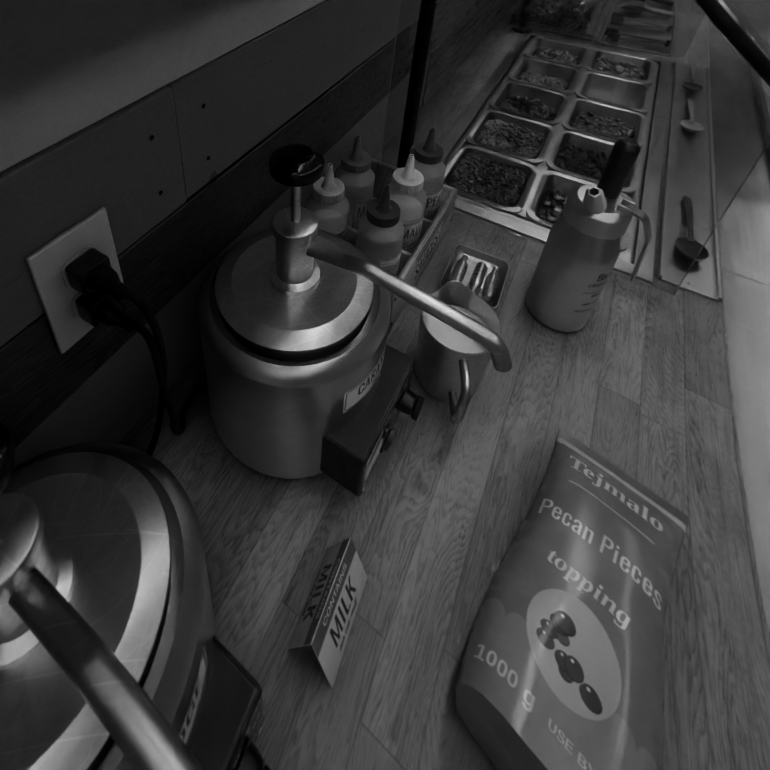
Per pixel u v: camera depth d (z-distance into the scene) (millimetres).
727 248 922
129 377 570
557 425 625
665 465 596
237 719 369
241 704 374
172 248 558
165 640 325
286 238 476
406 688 448
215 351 490
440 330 636
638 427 628
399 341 712
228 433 553
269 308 498
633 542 478
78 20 379
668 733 443
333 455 521
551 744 377
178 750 241
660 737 394
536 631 419
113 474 378
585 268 662
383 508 548
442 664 460
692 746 440
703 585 515
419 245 748
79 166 416
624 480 550
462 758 424
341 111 838
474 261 836
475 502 555
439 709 441
